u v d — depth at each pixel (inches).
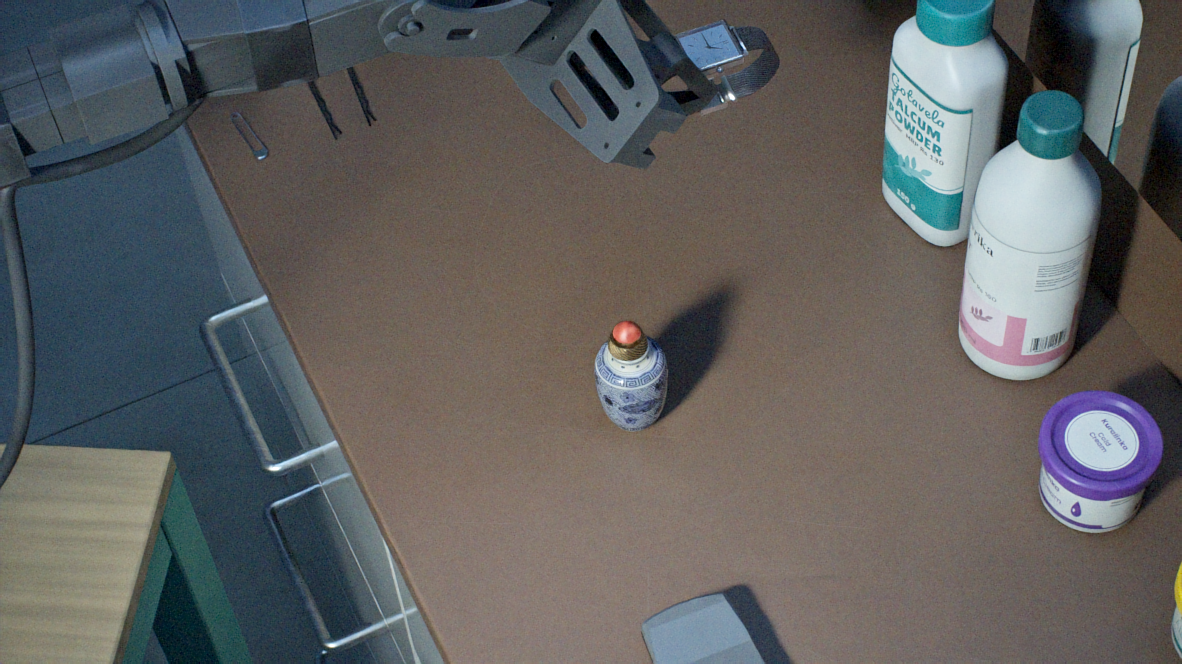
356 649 66.94
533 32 36.23
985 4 40.50
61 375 82.10
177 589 48.61
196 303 84.05
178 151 89.43
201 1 33.05
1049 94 38.37
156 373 81.91
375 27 33.75
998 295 40.80
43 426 80.58
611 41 36.29
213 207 51.94
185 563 47.98
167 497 46.42
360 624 60.40
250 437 49.41
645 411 41.46
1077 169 38.85
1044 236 39.12
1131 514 40.31
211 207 52.56
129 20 33.26
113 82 32.39
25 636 43.73
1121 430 39.81
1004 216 39.25
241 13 32.87
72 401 81.27
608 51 37.10
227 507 77.76
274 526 58.01
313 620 56.07
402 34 33.89
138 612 45.00
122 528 45.30
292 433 56.45
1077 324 42.29
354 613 61.03
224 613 51.37
